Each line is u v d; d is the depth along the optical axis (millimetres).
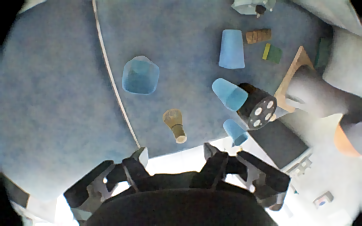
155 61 306
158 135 448
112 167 95
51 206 767
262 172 73
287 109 624
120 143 398
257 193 62
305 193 896
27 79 157
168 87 360
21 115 171
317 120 772
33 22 114
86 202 54
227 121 504
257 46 364
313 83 408
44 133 231
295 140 943
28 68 150
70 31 180
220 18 284
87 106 285
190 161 1883
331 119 643
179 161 1795
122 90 322
